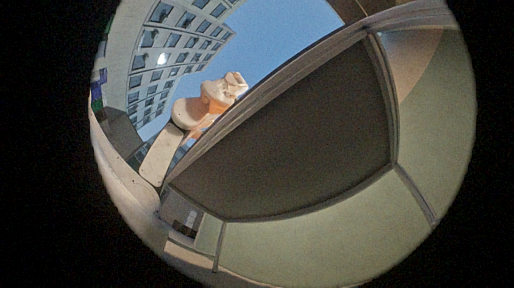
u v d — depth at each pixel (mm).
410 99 740
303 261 316
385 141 376
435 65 511
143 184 103
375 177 442
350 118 328
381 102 310
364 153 390
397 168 371
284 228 690
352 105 313
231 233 825
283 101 307
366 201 509
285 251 455
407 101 765
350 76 282
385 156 415
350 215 501
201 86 486
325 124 333
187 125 377
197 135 597
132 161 1790
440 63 428
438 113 370
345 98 305
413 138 523
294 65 236
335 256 263
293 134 344
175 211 2339
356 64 269
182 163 362
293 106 312
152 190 119
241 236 747
